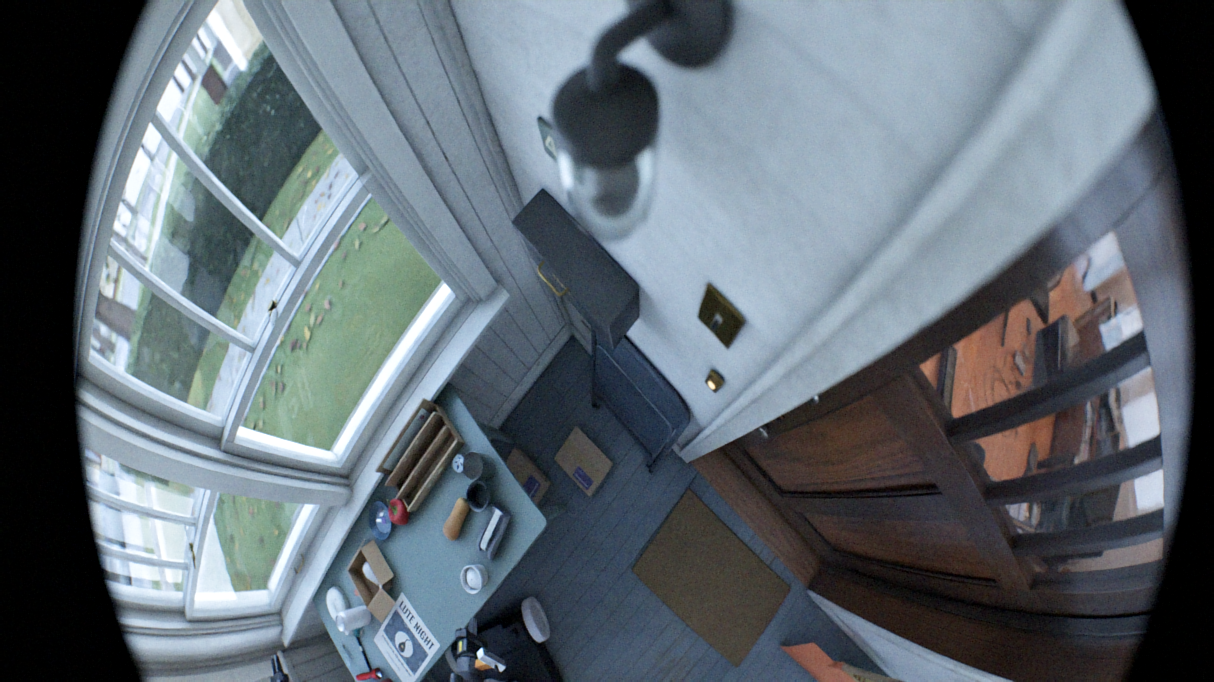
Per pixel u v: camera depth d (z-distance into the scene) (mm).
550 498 1875
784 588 1719
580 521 1846
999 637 469
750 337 557
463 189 898
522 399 2001
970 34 103
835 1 160
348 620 892
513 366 1744
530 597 1657
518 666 1504
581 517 1850
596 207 355
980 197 143
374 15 424
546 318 1754
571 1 334
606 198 340
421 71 587
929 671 852
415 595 1065
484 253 1122
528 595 1749
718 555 1780
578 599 1746
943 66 130
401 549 1105
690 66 280
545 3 362
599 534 1829
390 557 1095
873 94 182
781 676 1598
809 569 1743
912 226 199
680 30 249
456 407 1231
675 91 330
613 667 1651
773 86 248
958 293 195
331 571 1064
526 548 1118
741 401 685
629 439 1943
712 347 698
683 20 239
